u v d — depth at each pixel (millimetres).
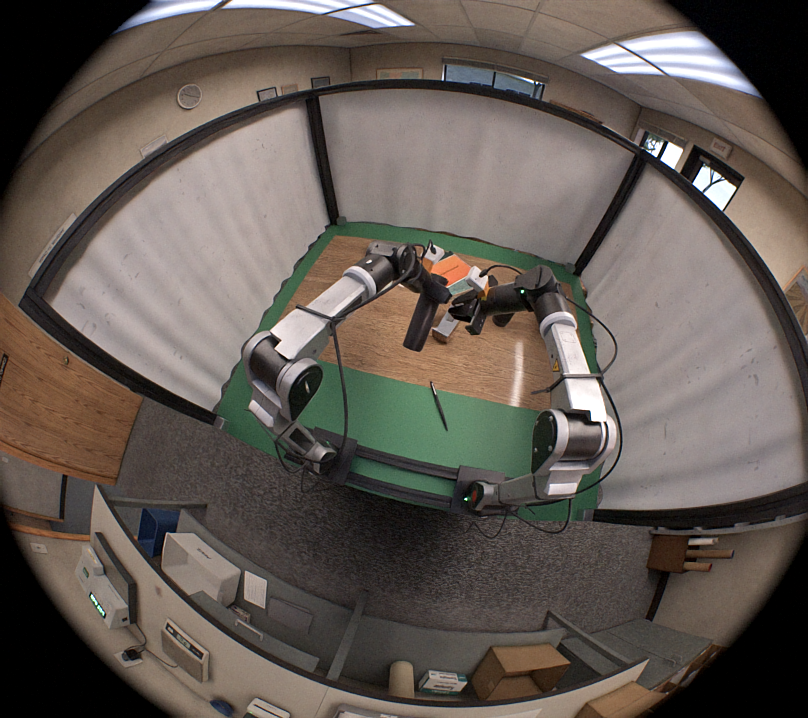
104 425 939
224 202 496
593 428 216
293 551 1061
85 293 176
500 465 611
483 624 828
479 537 1146
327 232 1090
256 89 1363
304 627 635
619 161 498
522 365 759
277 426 277
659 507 299
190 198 375
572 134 503
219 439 1362
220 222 505
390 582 1006
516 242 1019
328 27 882
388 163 827
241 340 765
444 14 705
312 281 922
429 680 443
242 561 800
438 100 548
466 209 943
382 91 542
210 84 836
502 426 665
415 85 479
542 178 706
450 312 529
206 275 524
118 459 1050
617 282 708
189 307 491
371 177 901
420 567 1060
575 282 970
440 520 1206
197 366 573
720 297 236
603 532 1062
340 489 1281
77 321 169
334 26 885
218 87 943
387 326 821
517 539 1123
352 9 556
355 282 327
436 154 749
